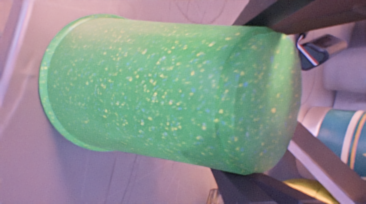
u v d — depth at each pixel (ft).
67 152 0.464
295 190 0.287
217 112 0.225
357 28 1.595
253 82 0.233
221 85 0.224
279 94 0.274
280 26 0.287
